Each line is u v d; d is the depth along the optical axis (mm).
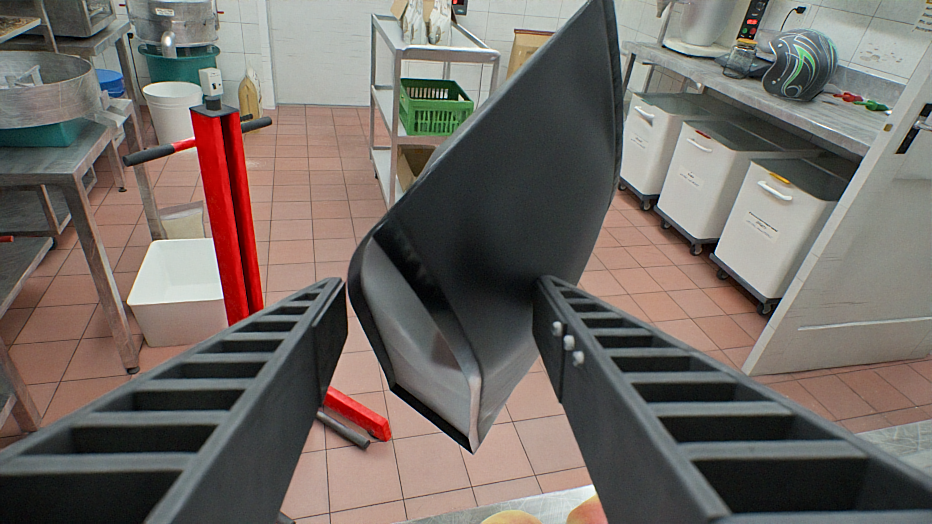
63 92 1353
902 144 1480
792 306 1805
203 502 65
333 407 1619
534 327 158
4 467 67
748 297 2479
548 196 147
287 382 100
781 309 1835
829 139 1859
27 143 1374
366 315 204
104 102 1473
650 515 74
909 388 2055
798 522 57
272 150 3299
